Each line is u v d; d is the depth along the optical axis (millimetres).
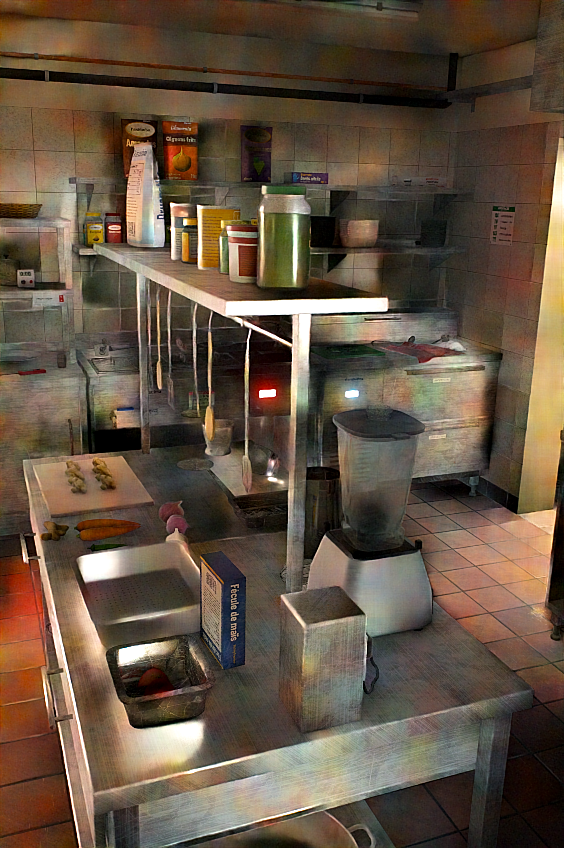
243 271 1441
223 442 2636
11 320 4213
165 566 1838
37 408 3743
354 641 1275
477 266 4754
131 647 1409
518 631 3346
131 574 1807
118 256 2040
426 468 4585
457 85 4764
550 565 3217
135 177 2298
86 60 3956
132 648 1410
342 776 1397
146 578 1795
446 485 5028
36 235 4145
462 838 2255
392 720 1332
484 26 3867
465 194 4810
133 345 4453
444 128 4808
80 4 3611
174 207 1872
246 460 1624
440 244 5009
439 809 2362
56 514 2114
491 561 3986
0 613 3388
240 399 4065
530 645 3245
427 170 4841
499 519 4514
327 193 4652
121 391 3831
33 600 3502
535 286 4277
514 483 4585
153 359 4114
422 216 4912
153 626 1536
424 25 3877
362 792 1425
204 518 2139
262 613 1662
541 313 4269
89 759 1224
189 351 4377
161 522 2106
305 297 1263
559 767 2548
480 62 4573
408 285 5006
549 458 4563
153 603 1687
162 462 2573
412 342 4754
